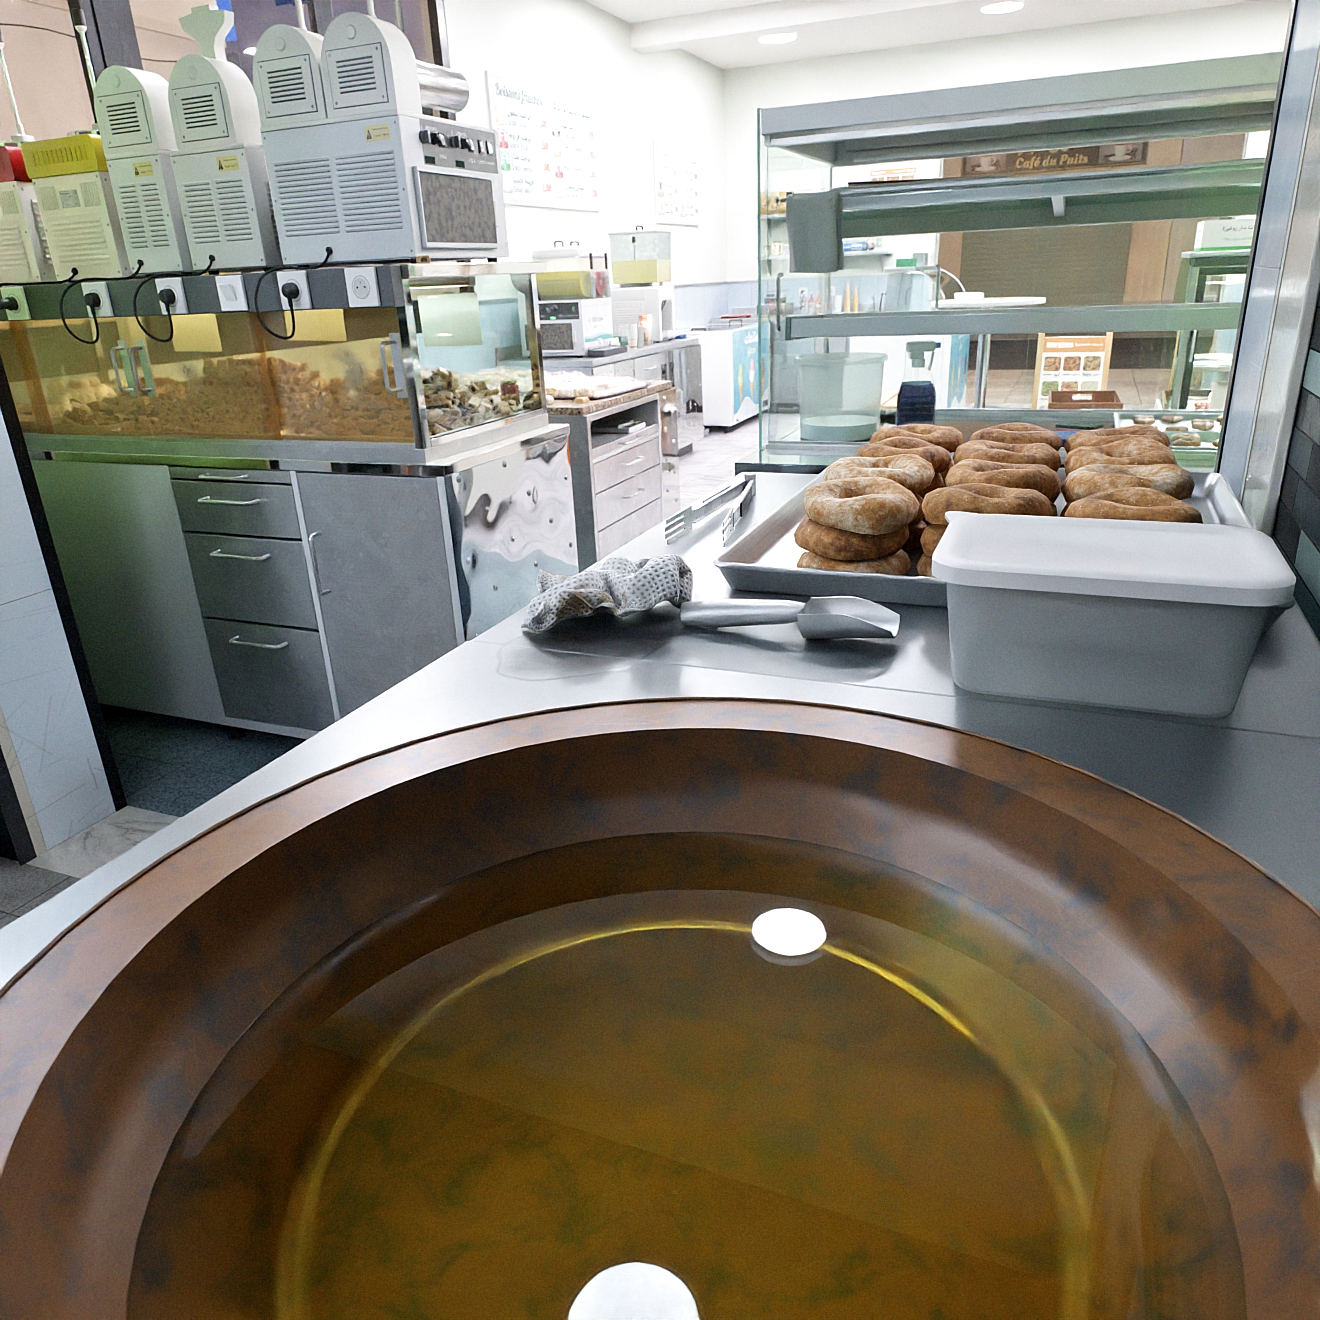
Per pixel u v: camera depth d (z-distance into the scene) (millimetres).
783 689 679
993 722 616
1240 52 7536
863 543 847
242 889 496
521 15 5874
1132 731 596
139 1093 413
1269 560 595
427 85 2411
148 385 2638
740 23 6904
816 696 665
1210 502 1106
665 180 8011
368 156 2306
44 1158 353
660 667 726
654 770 629
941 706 642
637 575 780
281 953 506
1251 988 398
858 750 594
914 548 968
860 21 6763
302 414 2491
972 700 648
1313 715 606
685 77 8211
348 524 2528
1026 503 804
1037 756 567
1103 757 567
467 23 5396
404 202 2312
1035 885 522
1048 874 517
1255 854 470
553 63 6263
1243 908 429
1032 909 518
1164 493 813
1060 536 675
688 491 6222
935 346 2377
